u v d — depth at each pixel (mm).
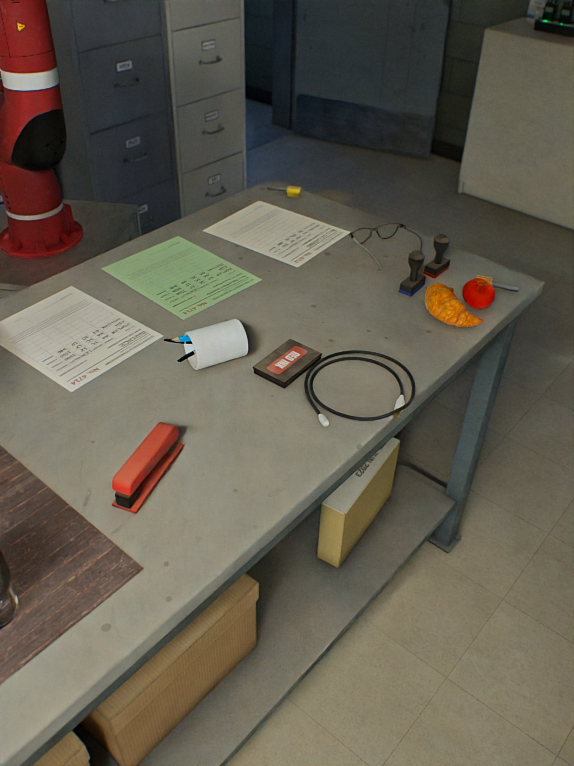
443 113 4297
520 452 2361
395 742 1600
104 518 962
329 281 1468
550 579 1962
